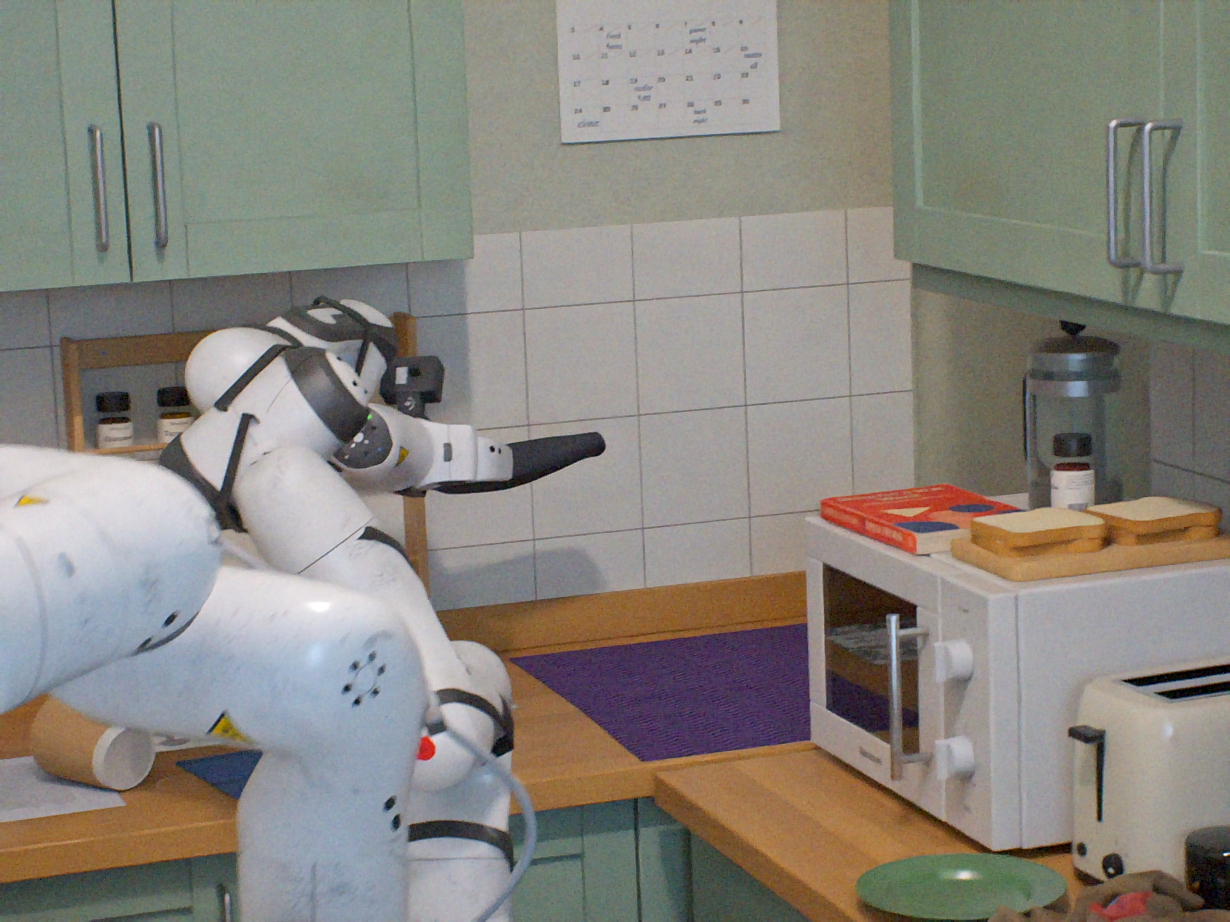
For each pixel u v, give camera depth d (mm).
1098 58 2804
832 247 3948
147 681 1411
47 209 3299
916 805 3103
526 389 3837
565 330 3843
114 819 3167
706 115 3862
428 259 3442
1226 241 2614
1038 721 2877
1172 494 3374
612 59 3809
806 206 3935
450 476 3352
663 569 3936
